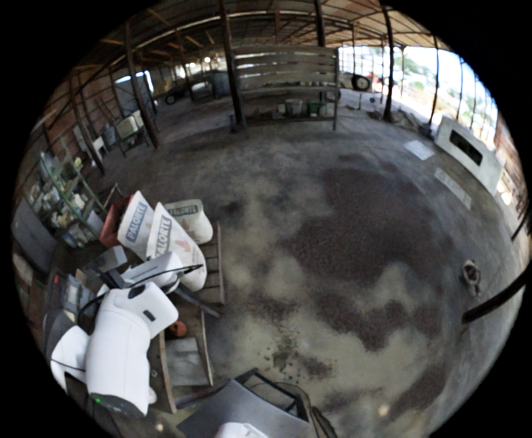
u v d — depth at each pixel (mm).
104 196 1951
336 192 1909
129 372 101
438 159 2410
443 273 1215
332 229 1640
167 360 784
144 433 430
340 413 726
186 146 2952
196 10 1572
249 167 2287
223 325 1232
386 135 2822
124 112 5321
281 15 2971
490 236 1263
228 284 1423
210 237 1503
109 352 100
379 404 691
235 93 2661
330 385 897
